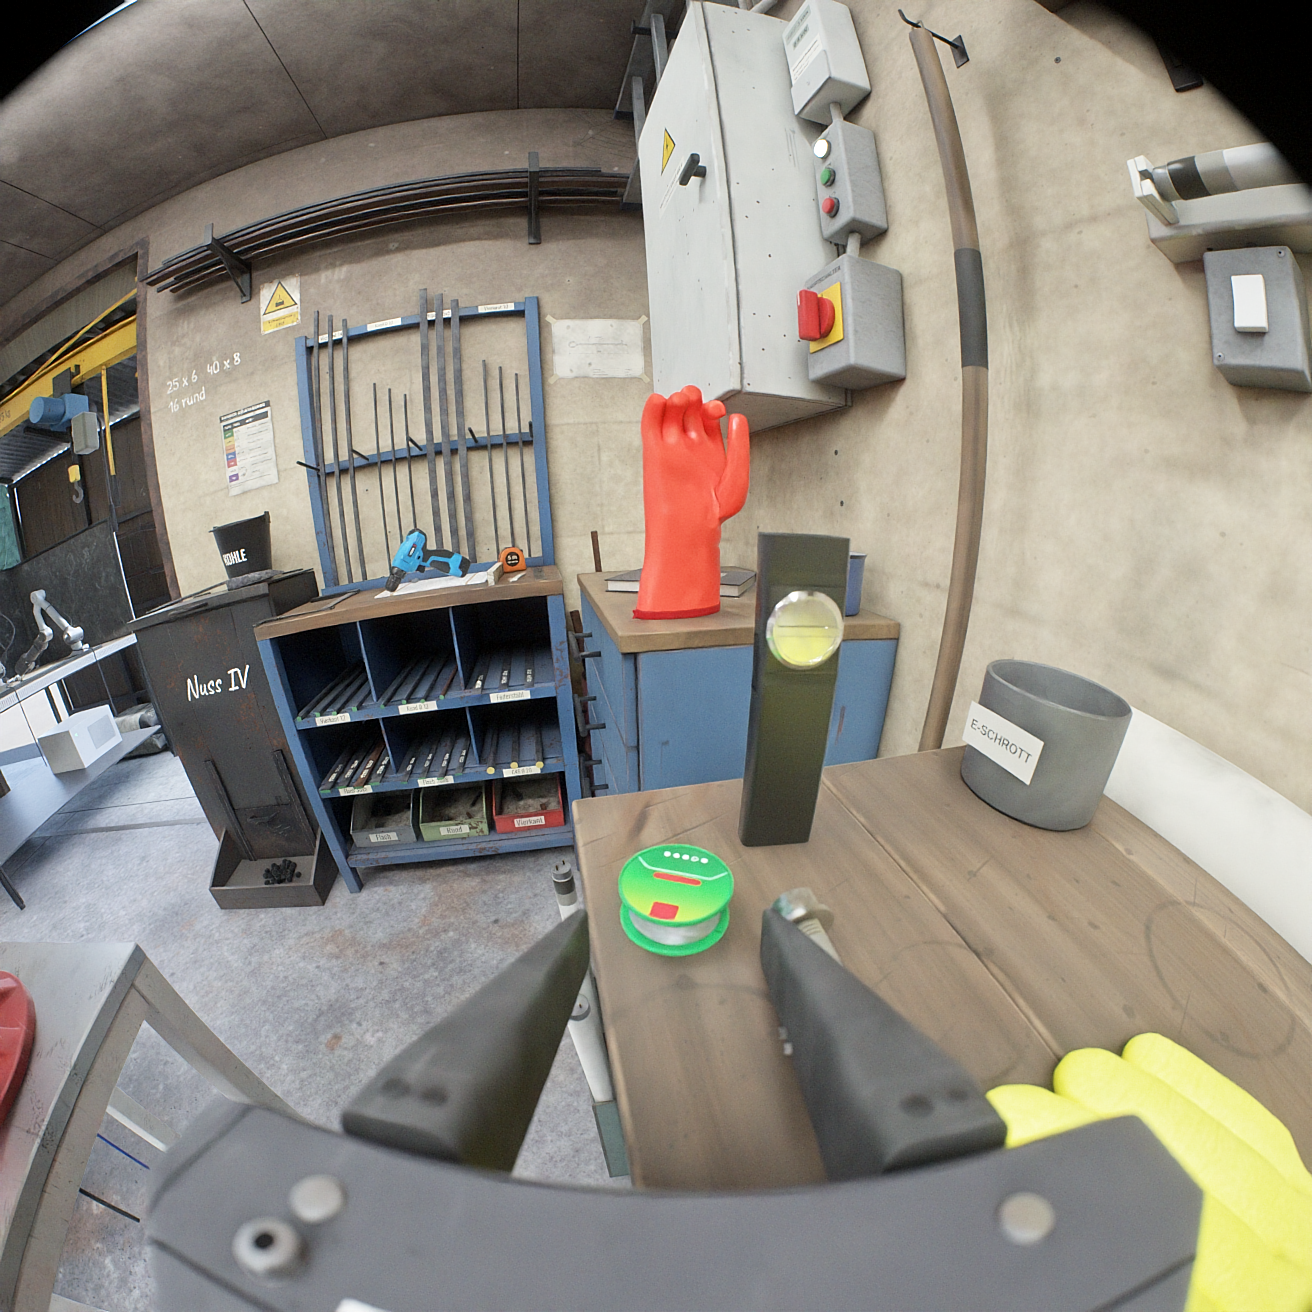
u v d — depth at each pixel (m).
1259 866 0.115
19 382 1.167
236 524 1.080
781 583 0.165
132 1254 0.357
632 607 0.633
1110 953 0.131
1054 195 0.138
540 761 1.272
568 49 0.482
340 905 1.361
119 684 2.645
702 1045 0.136
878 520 0.551
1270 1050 0.061
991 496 0.362
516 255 1.046
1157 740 0.194
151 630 1.060
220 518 1.259
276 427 1.169
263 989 1.048
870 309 0.372
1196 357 0.117
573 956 0.123
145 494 2.119
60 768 1.818
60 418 0.899
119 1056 0.187
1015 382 0.284
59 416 0.887
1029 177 0.145
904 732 0.576
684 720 0.562
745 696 0.560
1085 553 0.276
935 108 0.139
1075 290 0.180
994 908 0.168
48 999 0.176
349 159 0.729
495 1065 0.067
